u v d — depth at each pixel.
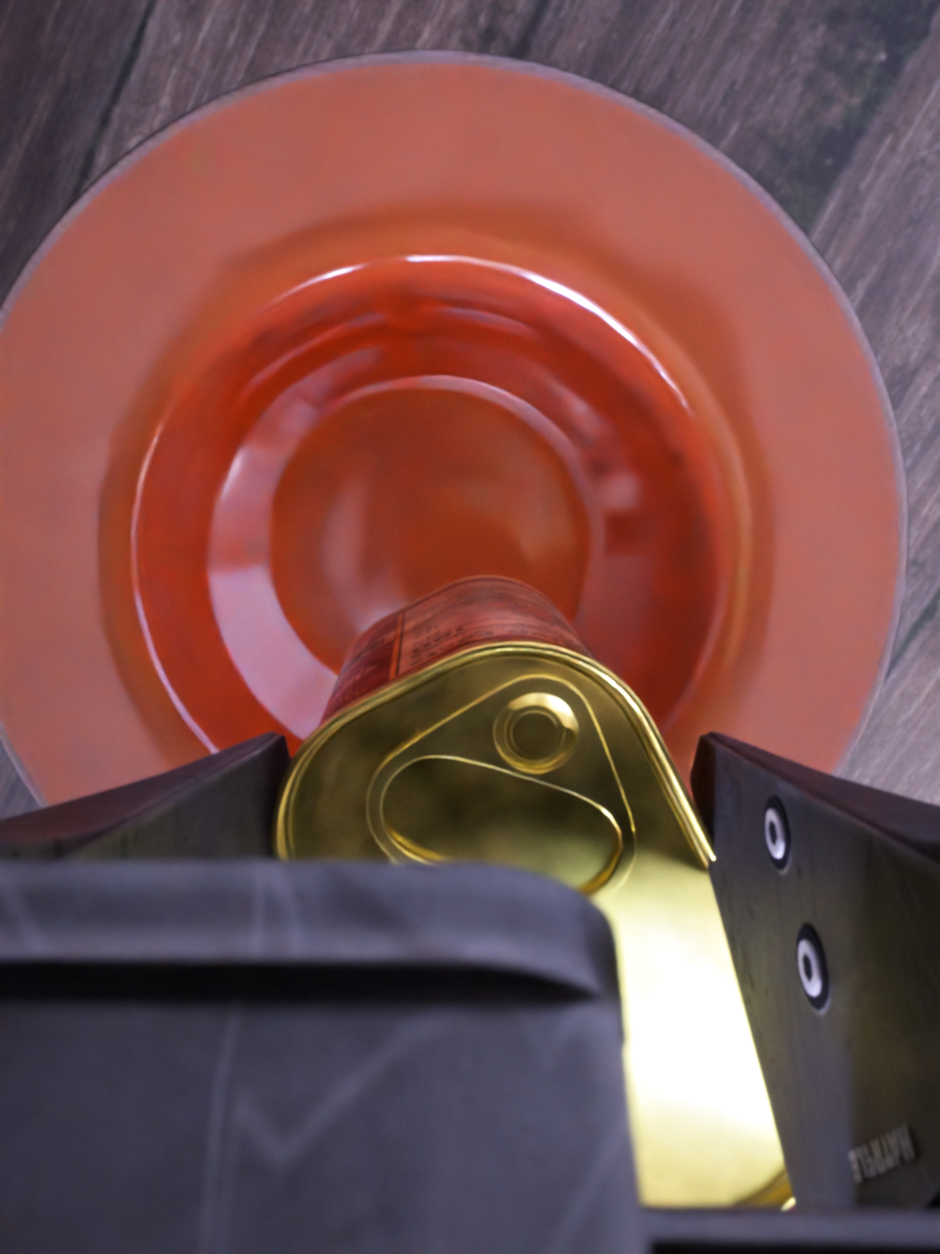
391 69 0.216
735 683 0.253
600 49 0.265
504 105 0.218
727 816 0.130
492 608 0.169
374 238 0.230
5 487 0.239
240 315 0.237
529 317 0.251
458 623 0.162
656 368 0.240
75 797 0.256
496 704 0.134
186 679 0.266
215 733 0.266
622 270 0.230
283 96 0.217
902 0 0.262
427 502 0.287
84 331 0.231
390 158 0.223
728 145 0.270
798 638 0.248
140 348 0.234
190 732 0.261
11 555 0.243
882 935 0.084
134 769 0.257
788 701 0.251
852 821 0.089
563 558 0.290
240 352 0.247
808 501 0.240
